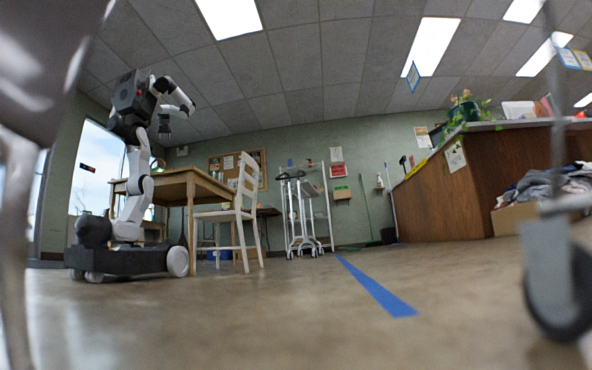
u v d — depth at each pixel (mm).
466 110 1635
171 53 2493
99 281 907
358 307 503
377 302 517
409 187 2933
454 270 678
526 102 1846
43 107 208
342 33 2444
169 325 431
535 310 170
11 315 141
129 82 1346
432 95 3671
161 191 2079
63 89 238
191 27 2184
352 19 2242
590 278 104
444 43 2479
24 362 133
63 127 2435
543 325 152
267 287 923
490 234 1393
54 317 353
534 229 182
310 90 3526
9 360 118
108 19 1813
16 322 144
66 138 2487
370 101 3878
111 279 1080
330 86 3447
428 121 4099
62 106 240
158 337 356
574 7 1296
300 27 2351
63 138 2436
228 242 4165
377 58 2849
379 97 3761
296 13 2162
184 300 692
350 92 3614
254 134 4657
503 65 2696
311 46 2643
